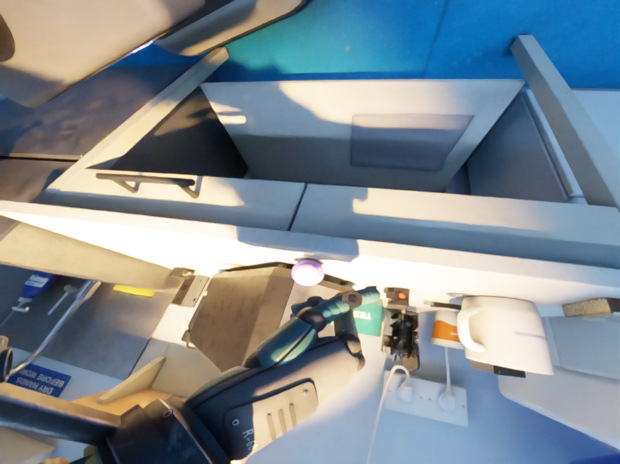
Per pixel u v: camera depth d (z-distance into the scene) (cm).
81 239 41.1
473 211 25.4
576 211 24.2
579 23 46.4
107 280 50.5
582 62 52.7
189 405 9.4
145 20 16.0
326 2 50.4
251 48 62.6
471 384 52.8
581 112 32.8
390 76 63.8
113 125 46.5
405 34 53.8
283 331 12.0
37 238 37.6
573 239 22.5
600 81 55.7
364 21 52.7
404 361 45.7
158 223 26.0
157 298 71.2
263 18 42.2
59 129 48.1
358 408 52.4
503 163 60.8
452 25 50.6
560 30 48.0
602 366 29.4
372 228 25.4
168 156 59.7
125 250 45.0
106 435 7.5
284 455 49.0
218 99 60.0
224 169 84.2
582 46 49.9
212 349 29.8
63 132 47.1
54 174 41.6
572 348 33.8
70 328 68.4
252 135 70.9
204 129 70.3
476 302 28.1
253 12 40.0
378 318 45.0
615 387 27.5
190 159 67.3
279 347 11.2
